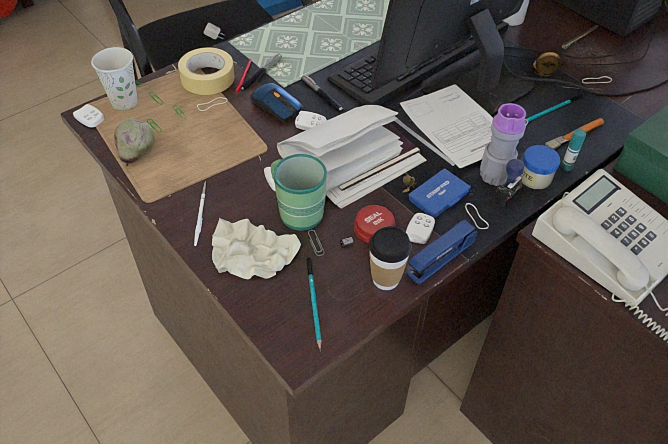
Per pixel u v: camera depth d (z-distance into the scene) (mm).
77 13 2948
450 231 1117
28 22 2901
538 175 1211
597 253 1104
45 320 1920
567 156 1247
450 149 1289
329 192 1221
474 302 1547
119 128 1246
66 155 2363
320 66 1478
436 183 1227
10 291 1985
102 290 1989
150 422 1722
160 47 2048
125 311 1941
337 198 1212
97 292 1984
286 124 1355
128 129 1238
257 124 1355
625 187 1187
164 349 1861
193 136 1325
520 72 1449
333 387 1281
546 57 1420
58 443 1685
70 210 2195
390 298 1081
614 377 1180
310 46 1526
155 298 1771
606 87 1438
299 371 996
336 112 1380
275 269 1103
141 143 1242
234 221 1187
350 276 1110
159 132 1332
